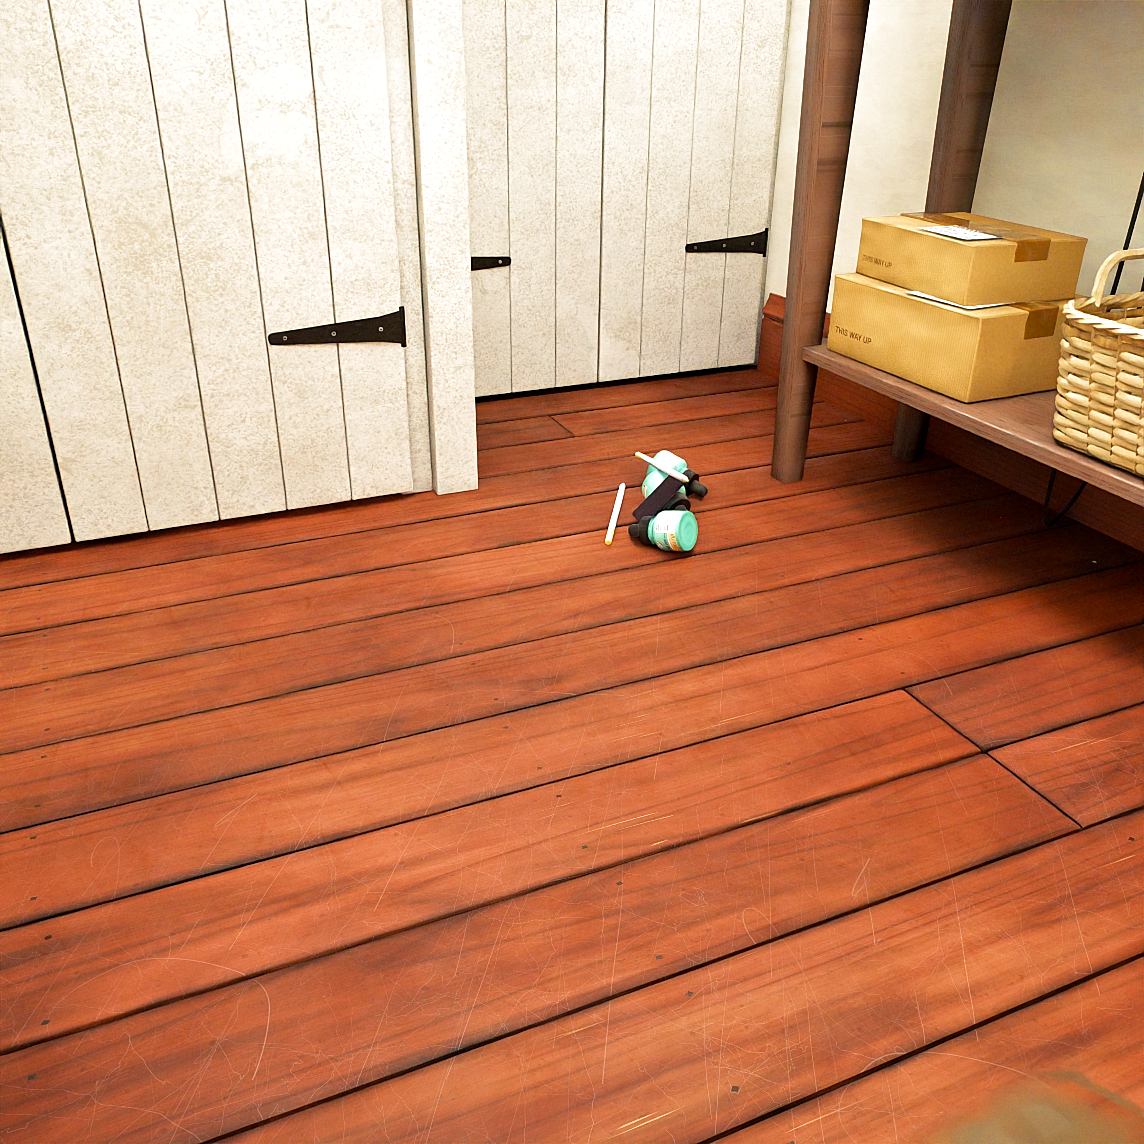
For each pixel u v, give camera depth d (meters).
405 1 1.193
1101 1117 0.617
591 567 1.258
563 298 1.801
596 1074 0.640
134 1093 0.626
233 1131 0.607
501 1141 0.600
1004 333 1.169
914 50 1.533
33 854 0.808
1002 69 1.395
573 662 1.064
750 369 2.028
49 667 1.049
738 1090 0.631
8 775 0.894
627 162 1.745
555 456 1.593
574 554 1.290
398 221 1.292
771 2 1.729
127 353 1.211
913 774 0.908
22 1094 0.625
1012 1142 0.601
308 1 1.135
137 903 0.764
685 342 1.936
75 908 0.760
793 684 1.031
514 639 1.105
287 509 1.405
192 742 0.938
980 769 0.913
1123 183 1.262
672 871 0.798
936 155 1.407
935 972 0.712
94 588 1.200
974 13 1.305
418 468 1.443
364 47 1.176
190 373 1.248
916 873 0.798
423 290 1.339
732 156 1.818
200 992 0.697
